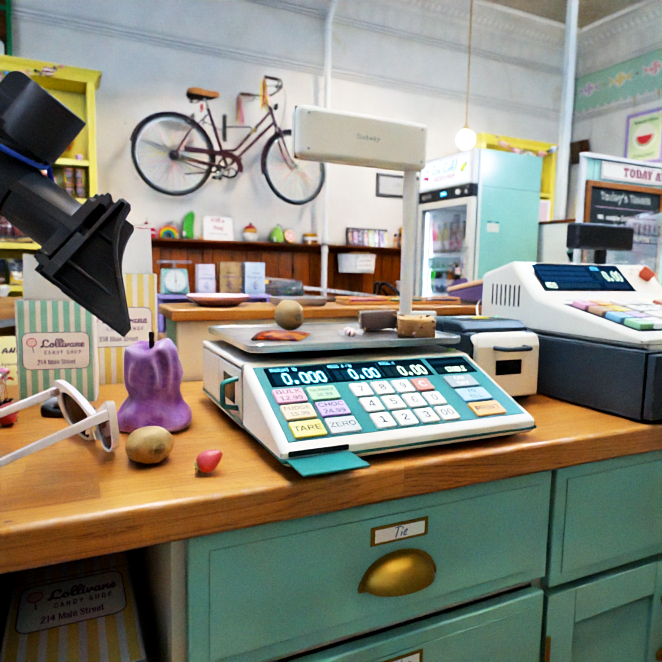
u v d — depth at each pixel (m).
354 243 5.795
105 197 0.535
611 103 6.528
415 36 5.896
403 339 0.784
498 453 0.678
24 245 4.212
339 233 5.775
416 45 5.938
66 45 4.530
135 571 0.861
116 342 0.991
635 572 0.847
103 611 0.634
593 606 0.812
